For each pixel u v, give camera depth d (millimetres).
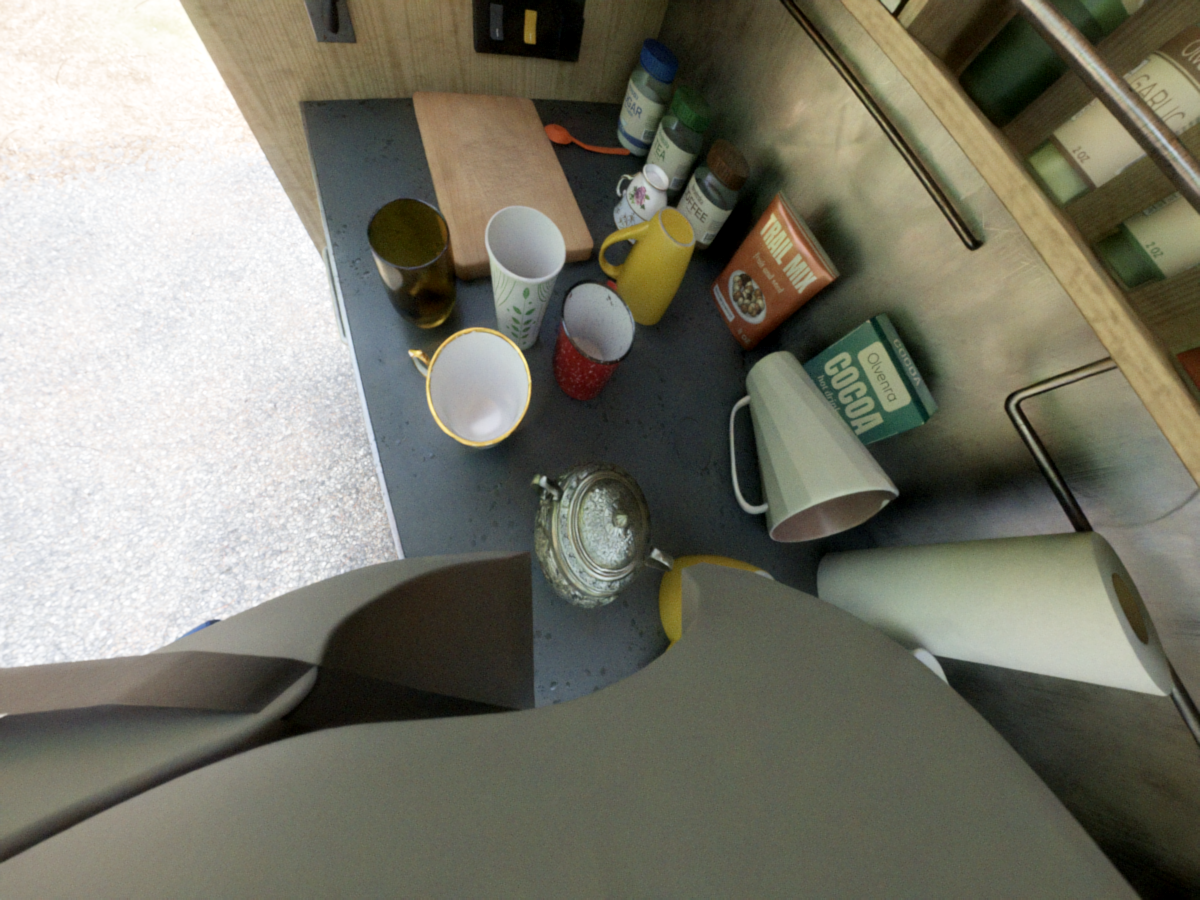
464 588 59
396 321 317
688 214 462
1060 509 274
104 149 1068
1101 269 168
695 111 418
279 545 905
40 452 774
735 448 410
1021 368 276
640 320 415
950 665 394
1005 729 353
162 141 1150
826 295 421
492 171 396
